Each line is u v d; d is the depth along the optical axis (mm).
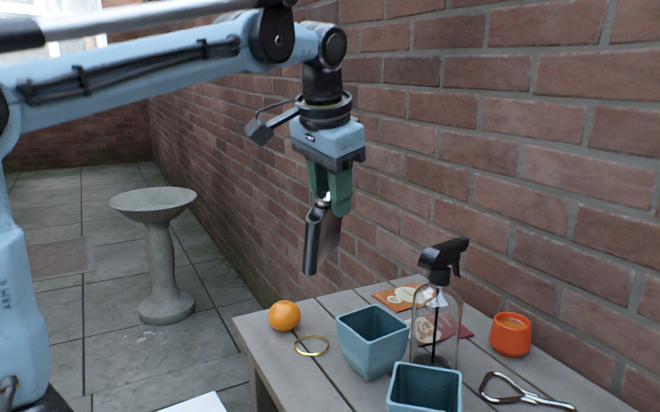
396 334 718
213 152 2942
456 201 992
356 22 1244
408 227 1156
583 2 690
